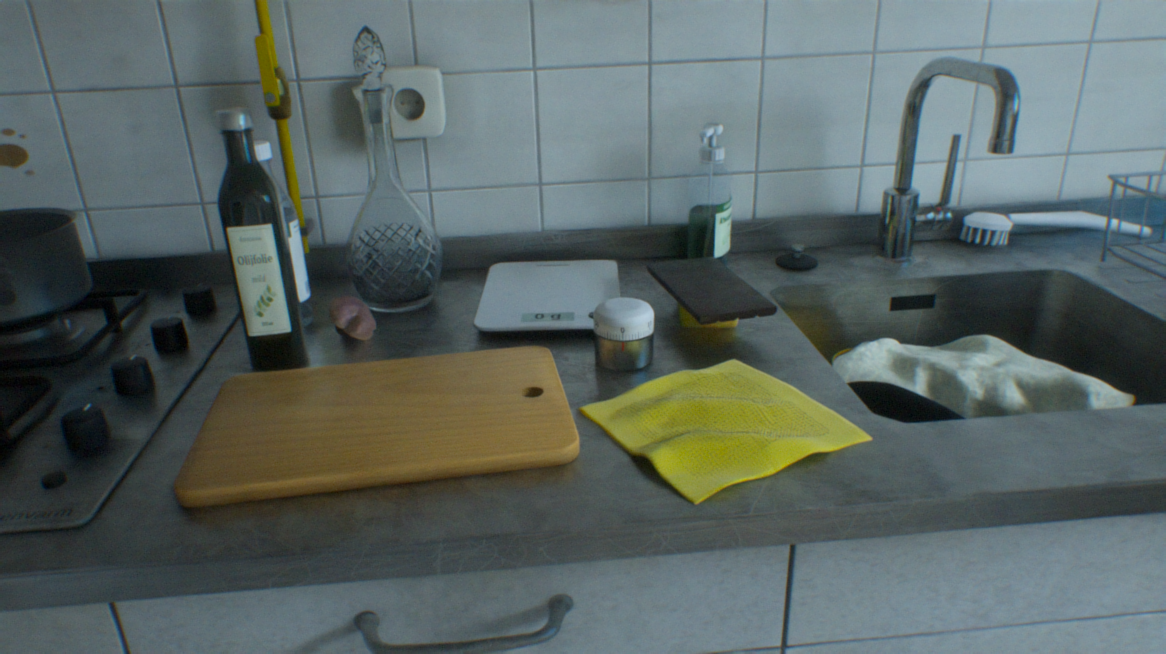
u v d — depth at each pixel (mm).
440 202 1122
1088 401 848
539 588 679
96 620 656
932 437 706
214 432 729
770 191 1154
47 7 990
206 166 1078
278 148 1077
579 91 1079
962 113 1132
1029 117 1142
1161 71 1131
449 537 602
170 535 621
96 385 846
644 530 612
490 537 605
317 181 1097
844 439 704
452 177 1110
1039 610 735
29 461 715
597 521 612
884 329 1081
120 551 601
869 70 1099
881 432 716
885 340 986
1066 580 723
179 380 849
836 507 619
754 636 719
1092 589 730
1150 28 1107
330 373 828
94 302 954
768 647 730
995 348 968
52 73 1019
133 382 818
